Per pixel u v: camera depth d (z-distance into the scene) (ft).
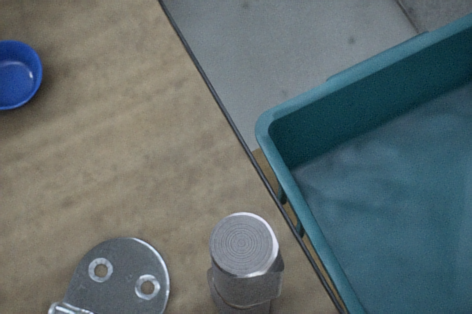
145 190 1.547
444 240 3.613
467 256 3.594
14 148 1.571
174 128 1.576
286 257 1.513
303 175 3.694
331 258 3.114
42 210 1.541
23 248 1.524
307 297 1.495
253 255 1.117
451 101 3.769
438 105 3.765
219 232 1.125
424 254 3.599
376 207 3.654
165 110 1.585
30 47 1.570
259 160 3.727
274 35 4.836
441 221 3.634
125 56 1.613
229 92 4.754
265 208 1.536
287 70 4.782
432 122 3.745
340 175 3.691
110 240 1.516
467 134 3.729
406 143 3.723
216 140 1.569
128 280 1.498
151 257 1.508
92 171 1.558
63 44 1.621
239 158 1.560
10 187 1.552
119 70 1.606
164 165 1.559
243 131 4.697
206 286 1.502
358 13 4.864
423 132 3.735
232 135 1.571
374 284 3.571
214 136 1.571
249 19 4.863
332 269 3.104
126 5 1.640
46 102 1.592
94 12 1.637
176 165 1.558
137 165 1.559
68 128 1.579
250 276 1.112
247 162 1.558
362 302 3.553
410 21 4.850
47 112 1.587
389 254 3.602
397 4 4.875
